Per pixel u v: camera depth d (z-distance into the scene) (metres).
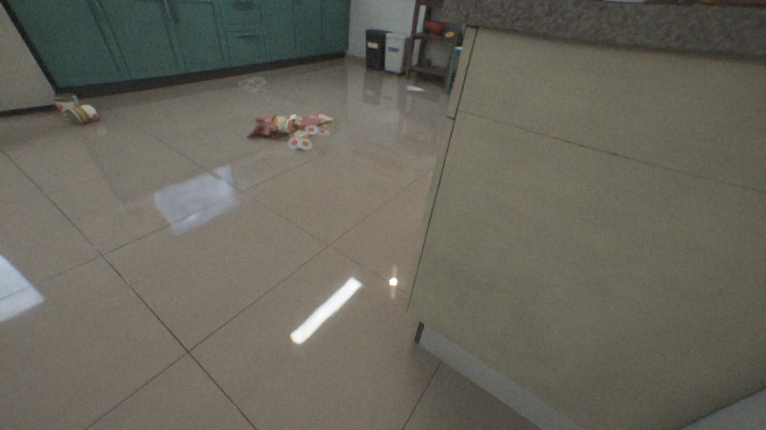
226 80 3.101
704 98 0.370
